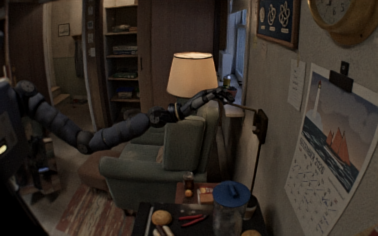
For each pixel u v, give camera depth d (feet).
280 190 2.154
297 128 1.895
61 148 7.211
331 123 1.300
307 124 1.670
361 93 0.988
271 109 2.710
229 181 2.040
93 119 8.835
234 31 7.229
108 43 9.415
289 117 2.107
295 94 1.970
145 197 4.287
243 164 4.333
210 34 8.155
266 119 2.801
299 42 1.874
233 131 5.902
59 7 10.914
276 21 2.388
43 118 1.830
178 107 2.097
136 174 4.016
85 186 5.474
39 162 4.388
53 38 11.522
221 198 1.792
